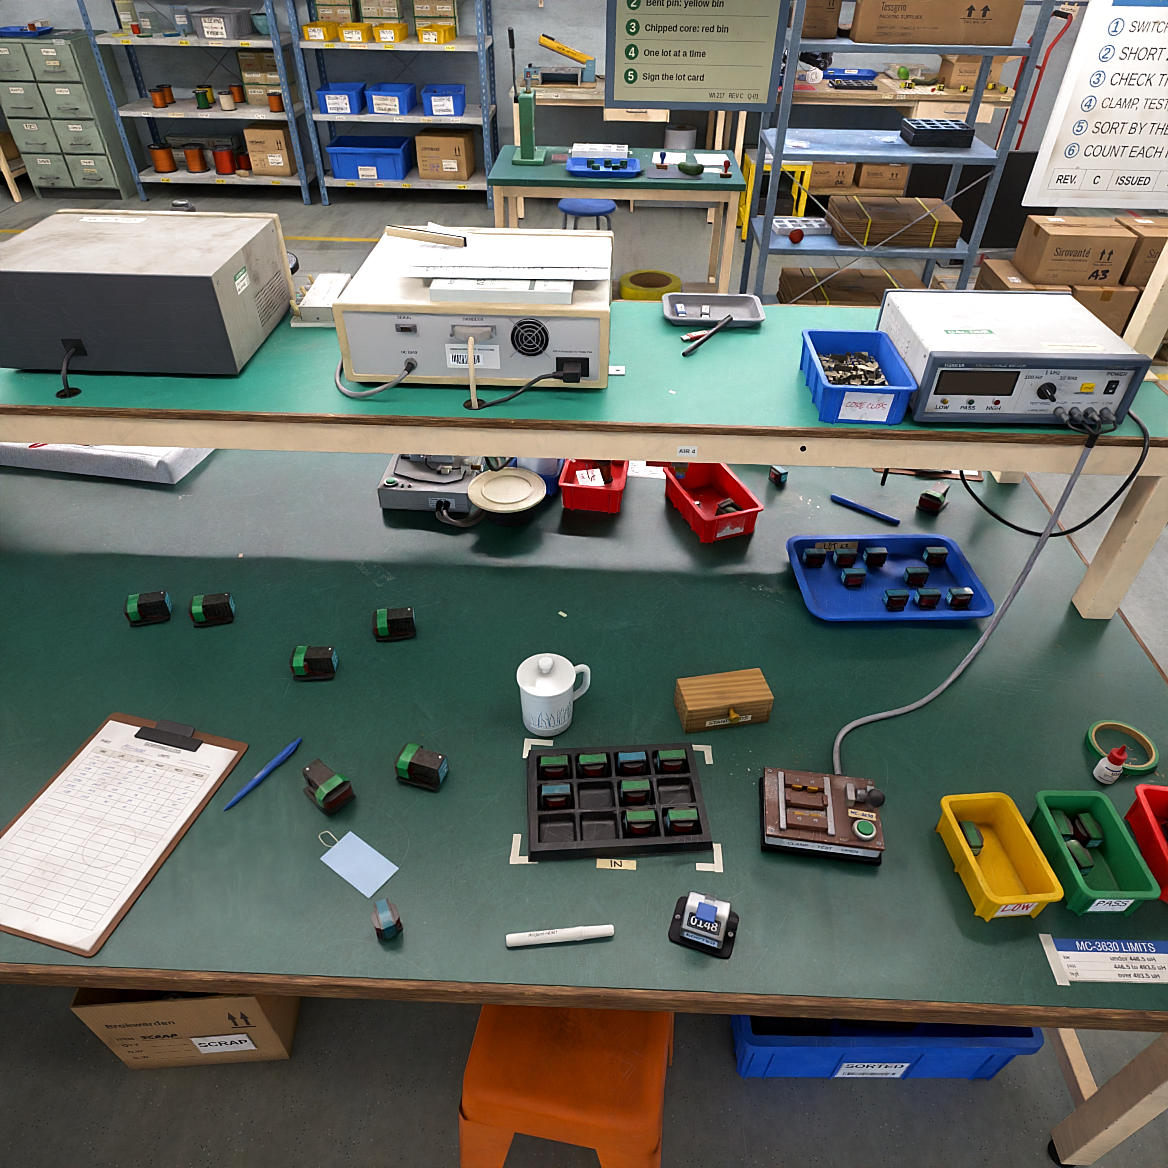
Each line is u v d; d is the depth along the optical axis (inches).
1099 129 34.10
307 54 217.88
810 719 48.12
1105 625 54.68
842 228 140.02
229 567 58.22
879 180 214.25
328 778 42.50
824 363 49.71
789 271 160.31
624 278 155.77
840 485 67.29
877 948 37.67
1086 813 41.72
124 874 39.86
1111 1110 50.07
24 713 47.74
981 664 51.75
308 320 56.36
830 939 37.98
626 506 64.61
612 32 42.33
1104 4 31.38
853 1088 59.85
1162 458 46.97
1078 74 32.89
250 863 40.58
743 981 36.47
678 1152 56.67
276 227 54.89
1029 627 54.44
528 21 211.42
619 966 36.91
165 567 58.13
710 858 41.10
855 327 57.67
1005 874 40.55
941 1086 60.02
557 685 44.65
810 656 52.11
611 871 40.49
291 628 53.50
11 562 58.35
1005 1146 57.18
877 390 45.27
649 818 41.22
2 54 203.40
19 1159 55.89
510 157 147.40
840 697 49.47
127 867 40.14
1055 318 48.33
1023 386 45.35
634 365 52.59
